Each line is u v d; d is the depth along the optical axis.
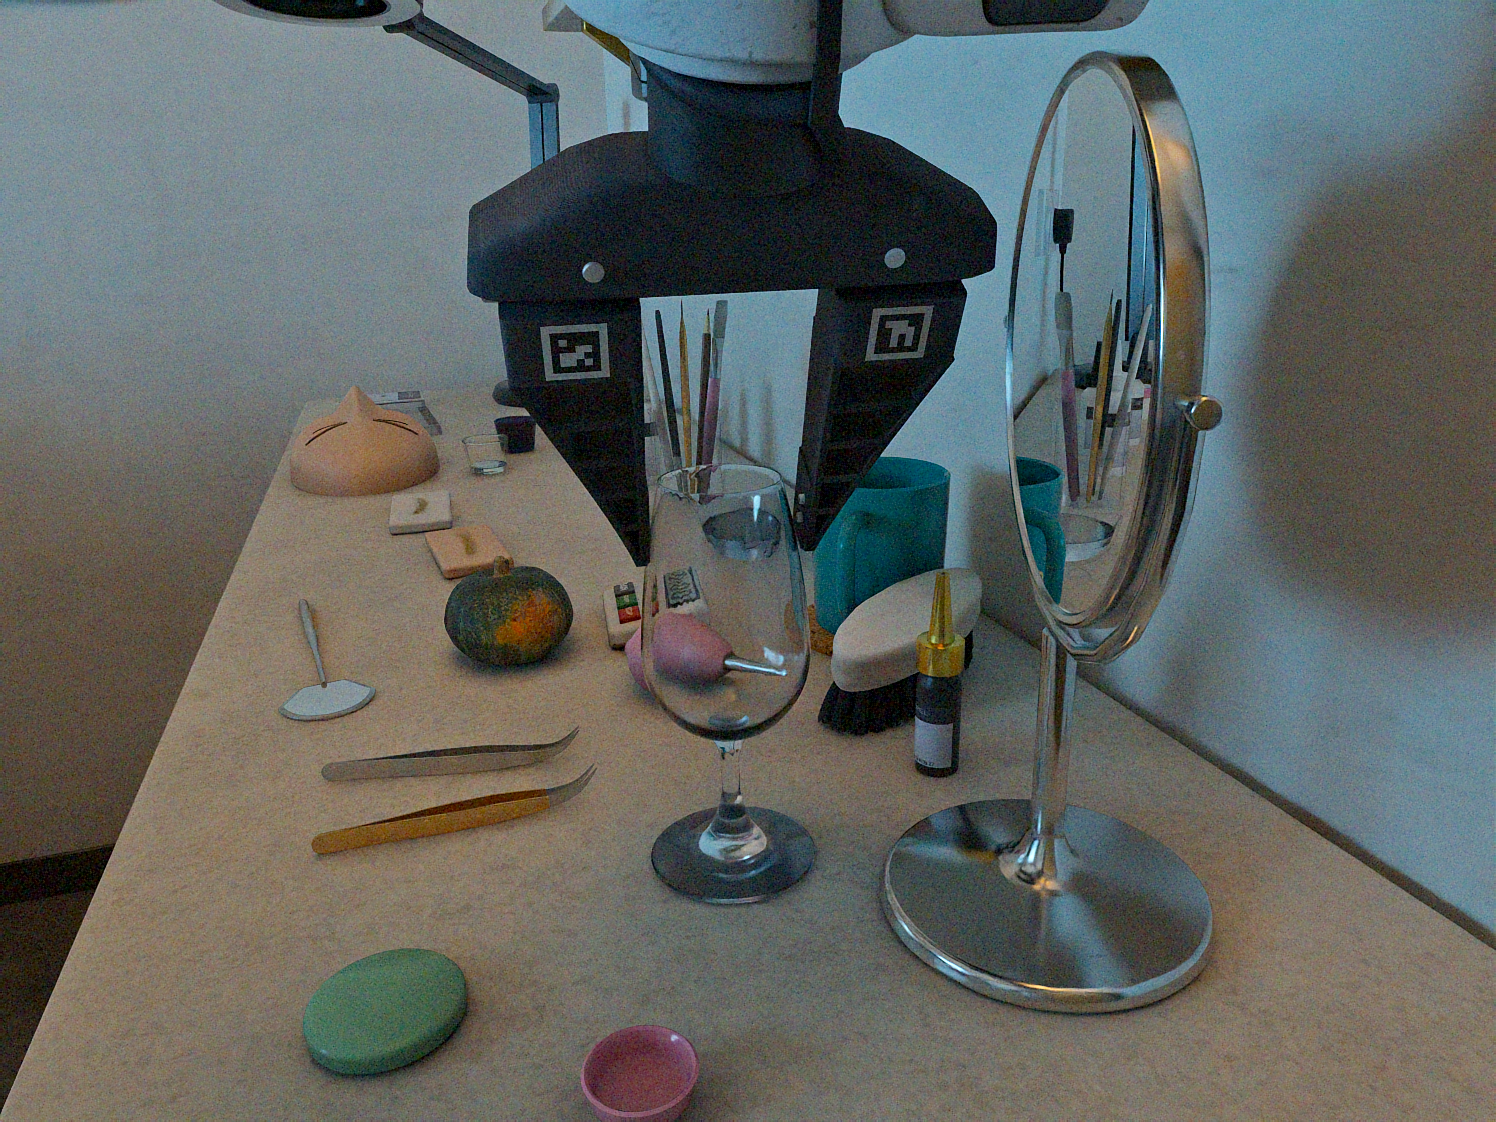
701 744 0.505
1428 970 0.345
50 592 1.532
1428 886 0.391
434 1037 0.320
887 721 0.517
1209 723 0.494
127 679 1.602
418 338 1.592
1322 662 0.426
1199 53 0.448
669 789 0.466
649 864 0.413
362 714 0.545
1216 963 0.351
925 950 0.353
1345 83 0.383
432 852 0.424
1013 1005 0.335
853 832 0.431
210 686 0.583
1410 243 0.366
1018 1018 0.330
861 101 0.761
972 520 0.684
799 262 0.279
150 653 1.602
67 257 1.418
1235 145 0.435
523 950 0.366
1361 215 0.383
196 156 1.432
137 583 1.567
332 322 1.548
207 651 0.631
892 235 0.278
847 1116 0.296
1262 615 0.454
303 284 1.520
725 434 1.197
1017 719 0.521
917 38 0.673
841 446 0.337
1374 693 0.404
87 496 1.511
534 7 1.511
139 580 1.566
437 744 0.512
